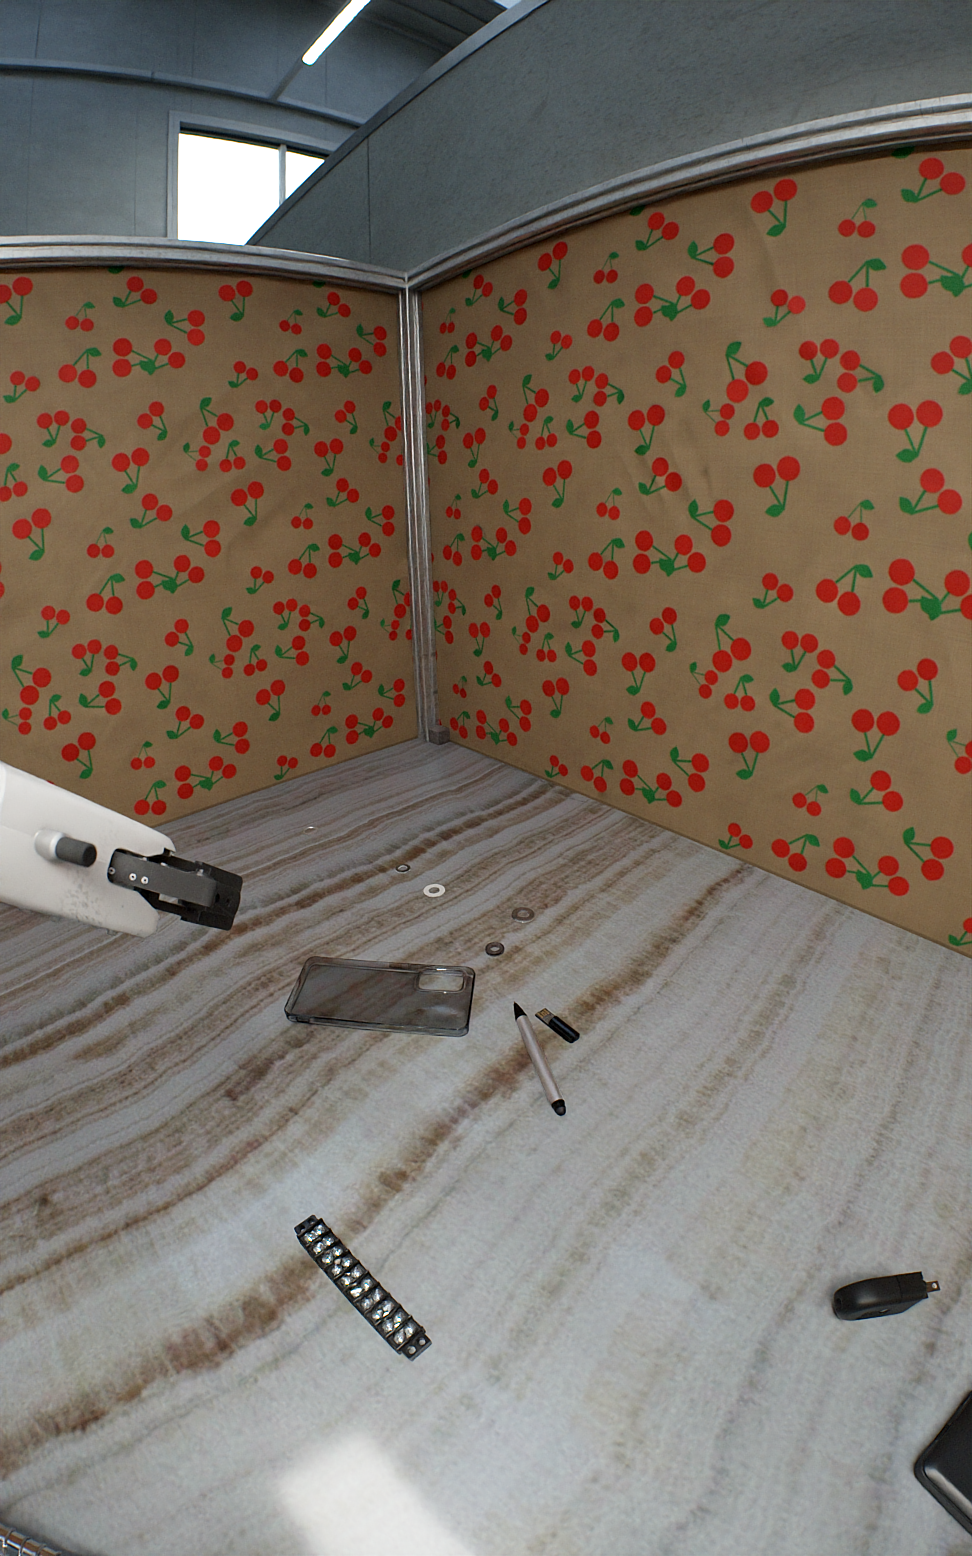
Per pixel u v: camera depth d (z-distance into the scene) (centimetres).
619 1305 26.6
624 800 80.7
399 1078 43.3
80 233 263.1
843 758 55.5
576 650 79.1
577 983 52.3
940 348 35.0
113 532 64.8
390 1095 41.8
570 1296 27.4
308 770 96.2
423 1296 27.7
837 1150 33.7
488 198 75.3
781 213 38.9
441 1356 24.4
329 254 110.6
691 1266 28.2
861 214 34.0
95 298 51.7
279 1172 35.3
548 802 84.9
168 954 56.2
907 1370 19.3
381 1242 31.0
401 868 70.7
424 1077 43.4
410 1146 37.7
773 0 32.4
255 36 251.4
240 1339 24.4
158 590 71.3
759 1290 26.0
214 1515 15.3
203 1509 15.4
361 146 90.0
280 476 77.0
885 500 44.1
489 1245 30.8
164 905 25.9
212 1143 37.0
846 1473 15.4
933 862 50.3
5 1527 11.1
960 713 44.8
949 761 46.8
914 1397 17.8
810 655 55.1
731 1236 29.6
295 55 276.5
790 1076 40.4
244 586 79.3
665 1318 25.5
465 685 99.3
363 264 69.0
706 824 71.5
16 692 62.6
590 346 60.8
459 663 98.7
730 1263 27.9
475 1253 30.3
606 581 71.7
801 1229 29.0
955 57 24.8
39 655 63.3
